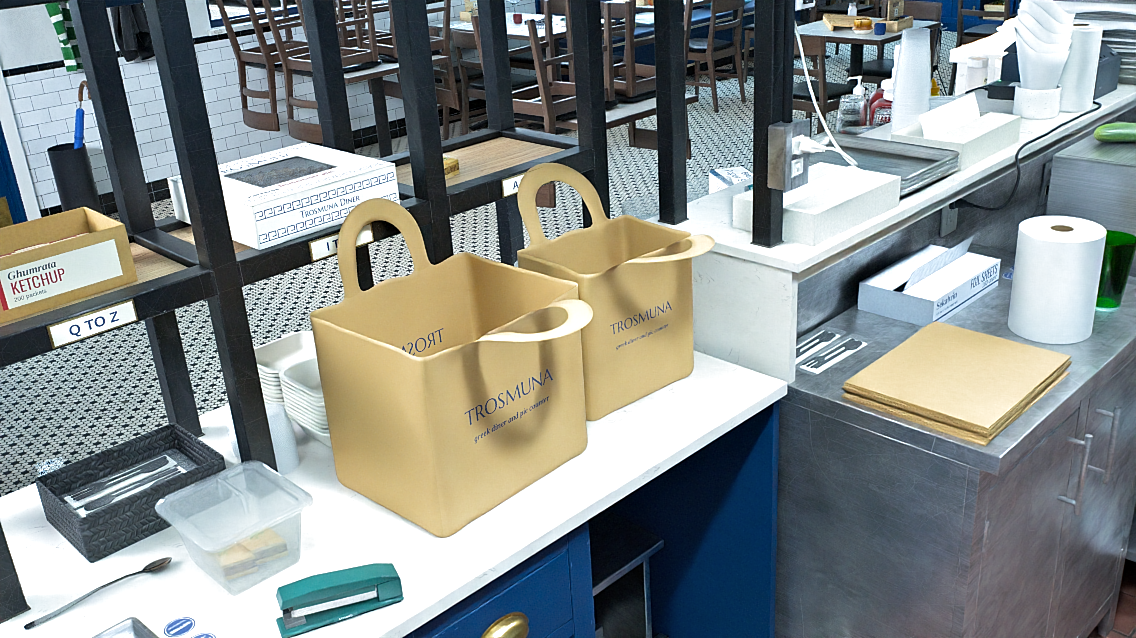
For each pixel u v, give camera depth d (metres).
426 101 1.686
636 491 2.270
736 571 2.124
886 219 2.004
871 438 1.831
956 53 3.520
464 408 1.488
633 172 6.482
